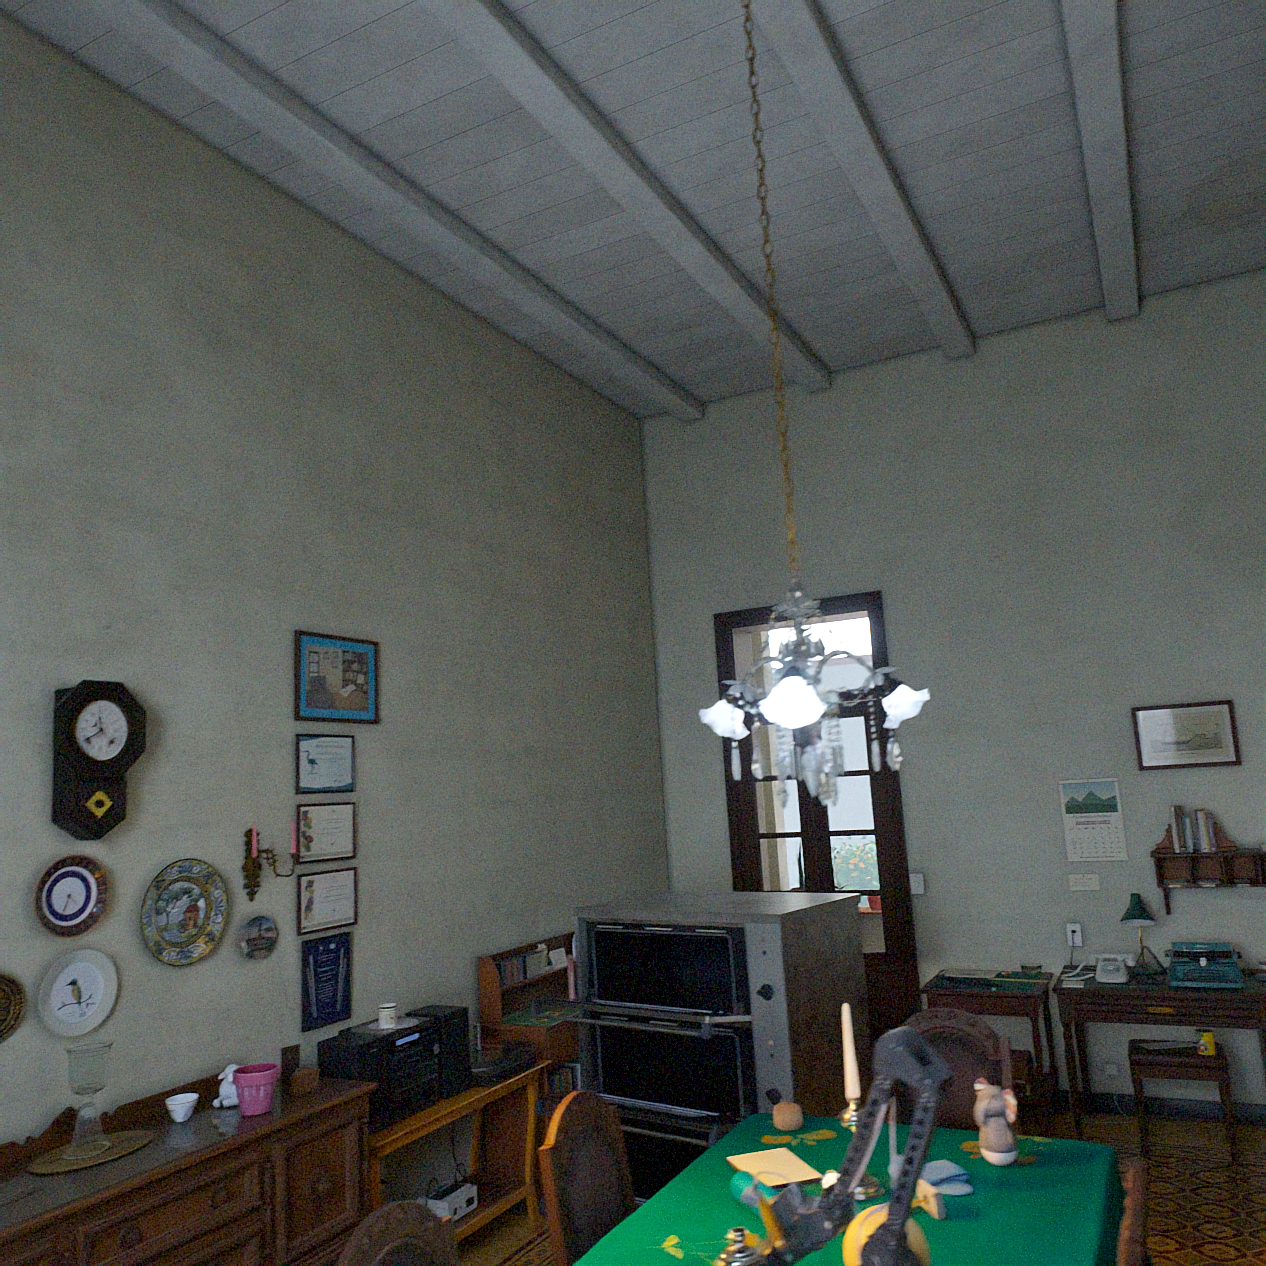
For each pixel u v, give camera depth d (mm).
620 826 6299
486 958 4845
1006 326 6113
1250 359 5554
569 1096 2919
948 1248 2377
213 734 3700
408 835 4565
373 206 4338
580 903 5779
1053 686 5836
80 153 3505
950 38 3690
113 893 3282
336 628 4322
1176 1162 4757
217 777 3693
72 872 3147
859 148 4136
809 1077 3834
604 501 6637
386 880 4405
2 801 3008
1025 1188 2692
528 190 4462
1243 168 4615
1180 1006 4839
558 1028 4755
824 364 6513
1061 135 4295
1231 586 5481
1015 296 5732
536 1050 4674
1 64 3287
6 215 3240
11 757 3046
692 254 4881
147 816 3424
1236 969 4879
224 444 3908
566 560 6109
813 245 5059
